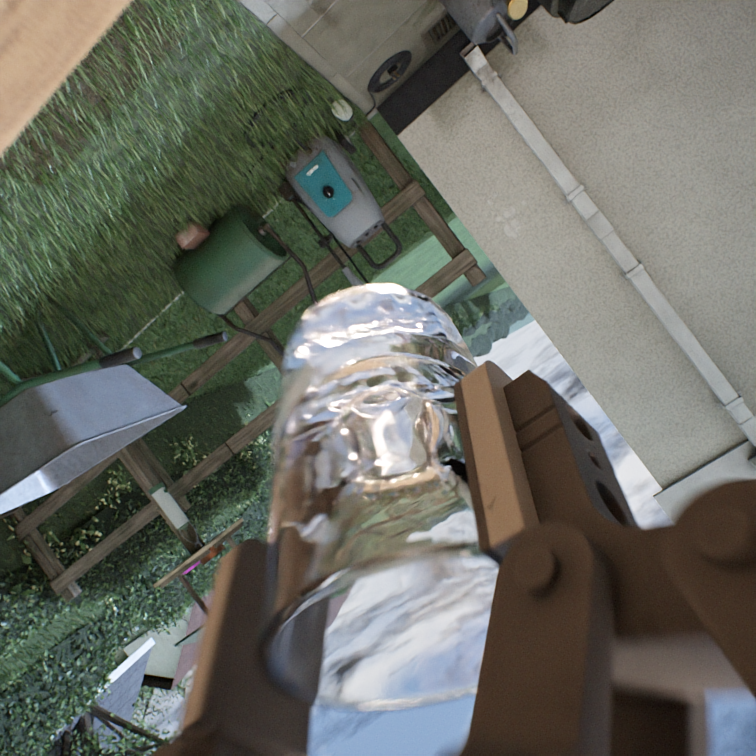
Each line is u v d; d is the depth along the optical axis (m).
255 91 2.051
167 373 4.593
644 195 2.669
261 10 1.776
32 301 2.354
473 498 0.082
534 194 2.777
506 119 2.754
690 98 2.567
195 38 1.694
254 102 2.161
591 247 2.756
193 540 3.057
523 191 2.786
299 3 1.860
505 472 0.080
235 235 2.655
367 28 2.229
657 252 2.694
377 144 2.929
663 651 0.059
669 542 0.057
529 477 0.082
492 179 2.810
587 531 0.070
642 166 2.652
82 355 3.025
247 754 0.101
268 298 4.608
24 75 0.366
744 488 0.055
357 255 5.255
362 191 2.654
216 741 0.098
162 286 3.051
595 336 2.814
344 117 2.570
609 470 0.089
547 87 2.692
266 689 0.109
